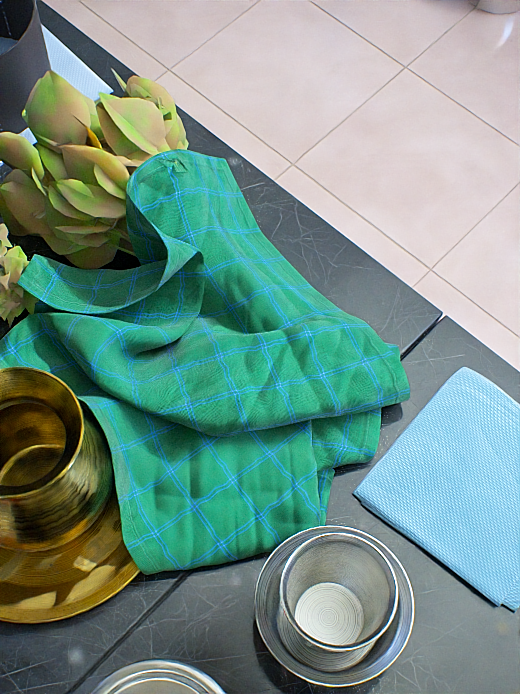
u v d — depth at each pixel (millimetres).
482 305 1641
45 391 600
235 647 630
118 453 644
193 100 1826
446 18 1925
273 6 1933
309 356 677
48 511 598
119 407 662
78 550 656
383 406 686
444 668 626
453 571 654
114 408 658
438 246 1691
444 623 638
